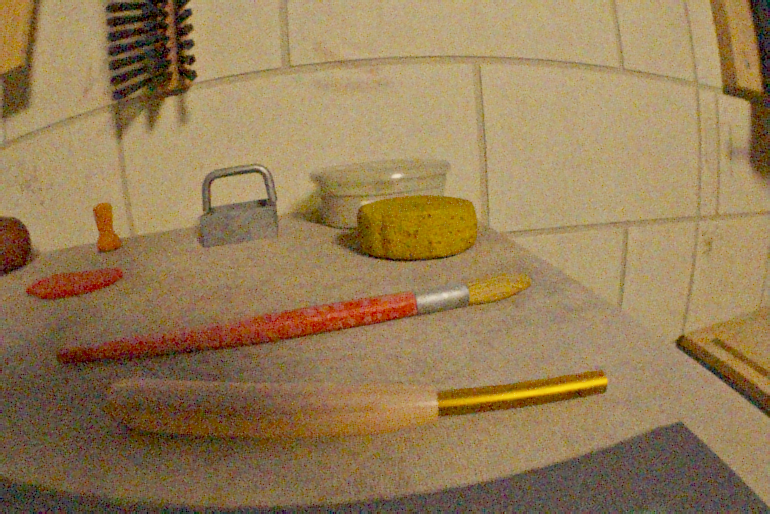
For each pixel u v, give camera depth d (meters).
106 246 0.344
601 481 0.071
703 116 0.469
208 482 0.084
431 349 0.142
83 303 0.209
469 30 0.410
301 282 0.219
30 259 0.370
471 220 0.246
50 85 0.356
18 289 0.252
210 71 0.390
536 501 0.070
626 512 0.061
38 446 0.086
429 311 0.167
